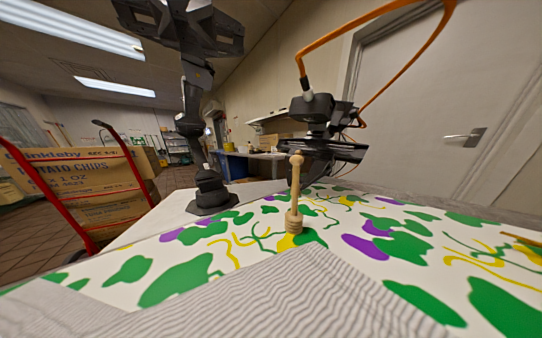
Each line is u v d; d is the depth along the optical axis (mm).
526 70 589
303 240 118
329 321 62
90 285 84
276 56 1454
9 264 804
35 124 2597
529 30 565
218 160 2382
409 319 61
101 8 1176
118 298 76
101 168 707
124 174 766
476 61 671
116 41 1541
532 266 90
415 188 974
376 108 1024
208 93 3122
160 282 84
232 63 2003
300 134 1484
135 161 776
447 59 733
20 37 1459
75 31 1398
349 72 1015
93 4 1142
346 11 900
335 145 195
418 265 92
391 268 90
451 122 777
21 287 81
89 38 1491
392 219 148
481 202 681
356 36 920
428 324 58
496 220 144
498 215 153
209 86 309
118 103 3684
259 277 84
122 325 61
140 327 61
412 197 208
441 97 781
